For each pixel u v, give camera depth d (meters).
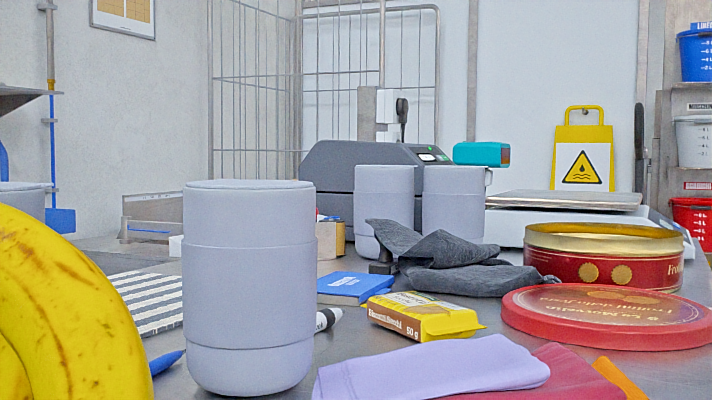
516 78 2.997
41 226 0.237
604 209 1.002
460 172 0.922
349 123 3.285
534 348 0.545
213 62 2.895
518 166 3.017
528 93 2.980
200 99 2.823
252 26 3.159
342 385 0.437
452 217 0.926
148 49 2.527
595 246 0.749
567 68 2.905
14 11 2.000
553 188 2.904
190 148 2.774
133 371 0.211
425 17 3.155
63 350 0.209
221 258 0.407
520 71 2.988
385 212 0.948
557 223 0.921
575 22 2.880
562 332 0.562
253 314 0.409
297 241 0.423
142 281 0.783
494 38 3.027
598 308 0.611
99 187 2.330
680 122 3.272
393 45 3.229
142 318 0.612
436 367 0.426
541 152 2.972
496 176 3.061
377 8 3.181
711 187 3.437
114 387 0.206
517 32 2.984
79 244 2.078
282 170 3.460
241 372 0.413
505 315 0.628
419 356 0.461
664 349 0.540
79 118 2.239
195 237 0.418
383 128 1.483
